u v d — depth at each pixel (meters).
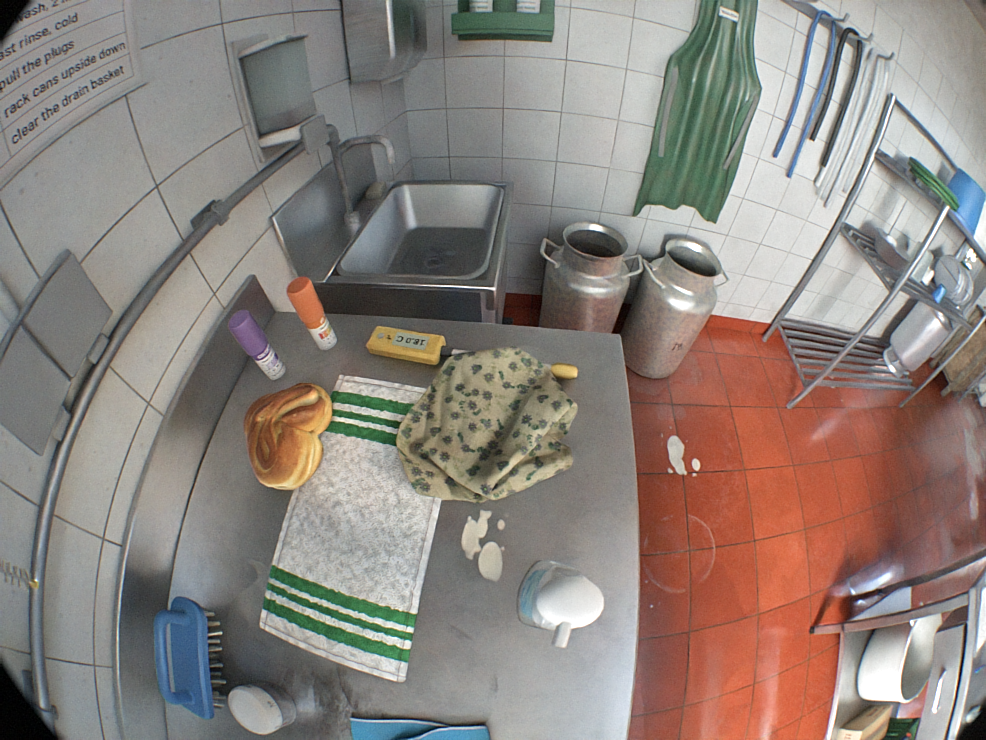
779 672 0.626
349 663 0.229
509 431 0.405
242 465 0.362
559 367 0.453
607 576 0.309
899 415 1.332
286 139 0.401
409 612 0.277
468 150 1.137
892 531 0.873
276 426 0.352
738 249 1.326
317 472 0.366
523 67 0.868
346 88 0.615
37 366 0.087
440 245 0.898
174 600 0.191
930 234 0.489
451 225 0.952
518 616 0.283
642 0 0.607
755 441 1.315
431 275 0.624
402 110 0.975
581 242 1.328
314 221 0.628
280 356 0.477
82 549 0.113
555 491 0.372
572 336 0.514
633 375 1.539
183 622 0.174
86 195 0.133
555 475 0.384
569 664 0.247
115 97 0.111
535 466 0.377
